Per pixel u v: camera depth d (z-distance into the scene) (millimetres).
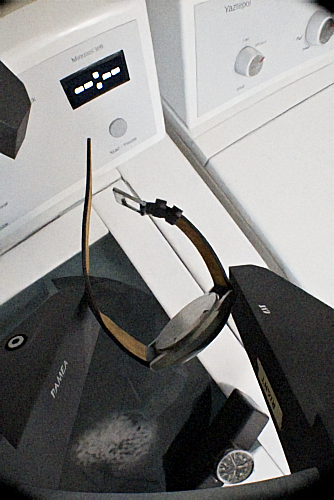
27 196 294
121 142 319
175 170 351
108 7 199
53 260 315
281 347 67
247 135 371
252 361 89
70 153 287
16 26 188
